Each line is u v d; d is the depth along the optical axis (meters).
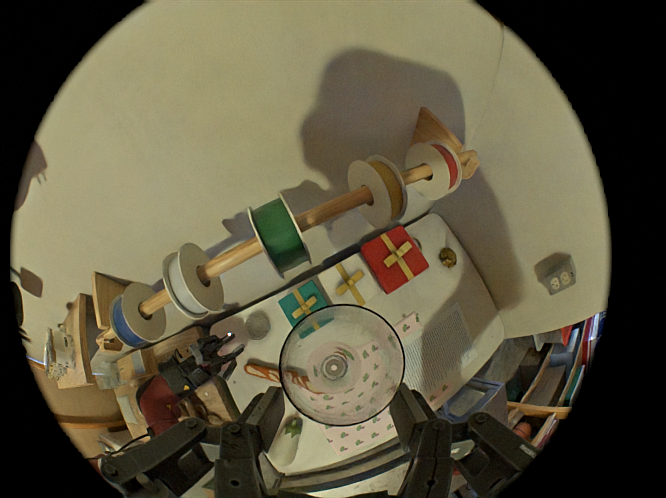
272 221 0.136
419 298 0.486
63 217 0.067
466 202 0.447
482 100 0.185
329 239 0.454
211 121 0.127
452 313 0.449
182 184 0.165
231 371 0.376
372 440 0.337
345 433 0.360
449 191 0.184
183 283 0.129
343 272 0.456
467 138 0.304
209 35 0.053
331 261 0.596
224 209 0.229
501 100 0.146
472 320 0.427
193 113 0.110
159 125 0.099
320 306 0.442
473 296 0.455
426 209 0.610
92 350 0.159
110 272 0.179
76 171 0.058
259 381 0.446
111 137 0.071
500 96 0.140
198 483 0.366
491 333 0.392
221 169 0.178
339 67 0.123
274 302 0.534
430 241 0.548
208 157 0.158
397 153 0.280
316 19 0.067
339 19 0.069
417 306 0.478
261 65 0.100
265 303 0.535
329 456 0.329
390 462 0.308
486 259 0.441
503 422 0.210
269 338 0.494
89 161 0.066
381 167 0.146
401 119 0.211
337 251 0.546
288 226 0.136
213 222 0.238
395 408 0.070
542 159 0.124
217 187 0.195
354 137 0.219
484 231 0.416
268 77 0.113
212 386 0.427
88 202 0.091
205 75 0.085
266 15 0.053
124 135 0.081
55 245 0.068
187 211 0.198
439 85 0.157
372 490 0.232
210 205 0.211
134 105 0.067
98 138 0.060
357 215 0.414
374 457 0.657
